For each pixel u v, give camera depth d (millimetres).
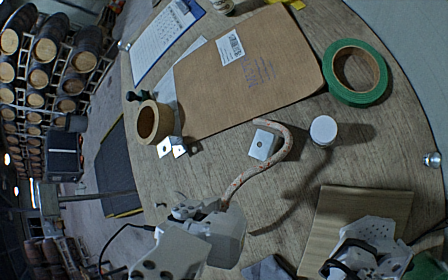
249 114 289
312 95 245
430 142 133
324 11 232
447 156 108
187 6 395
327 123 160
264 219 266
